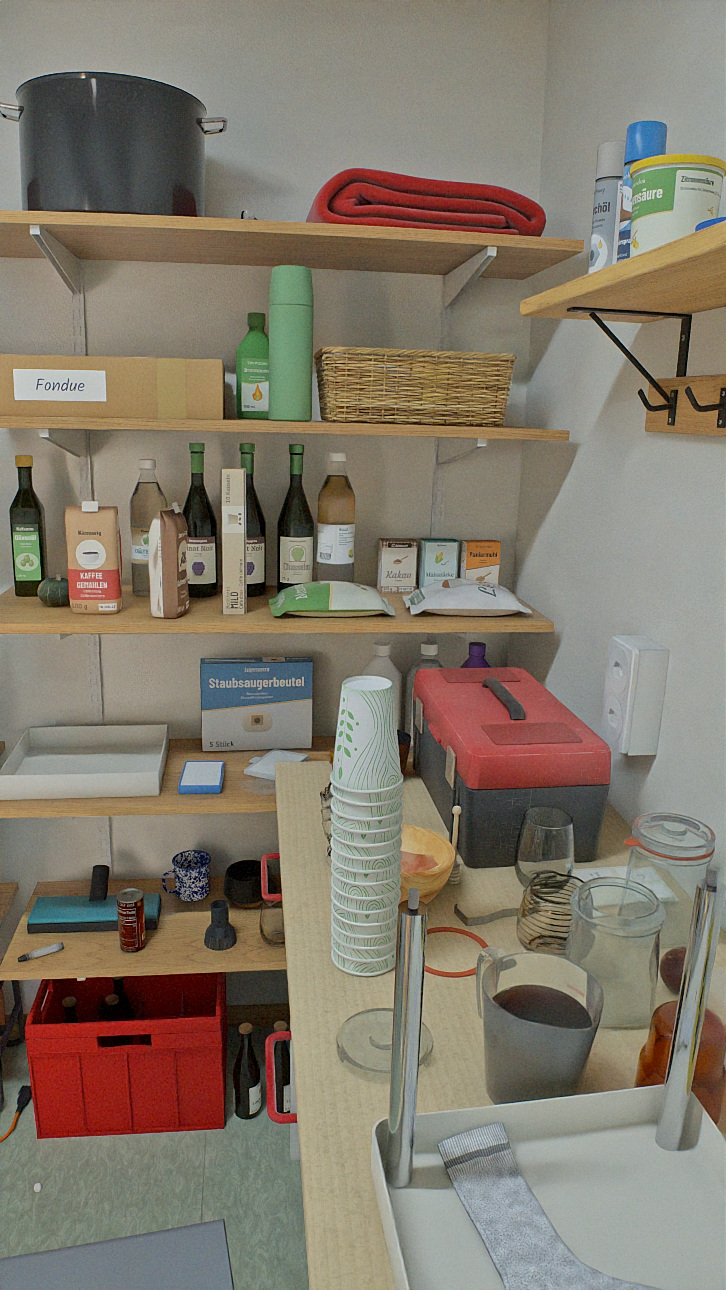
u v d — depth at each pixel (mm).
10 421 1406
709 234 721
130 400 1446
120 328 1722
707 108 1088
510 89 1697
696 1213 650
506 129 1716
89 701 1898
